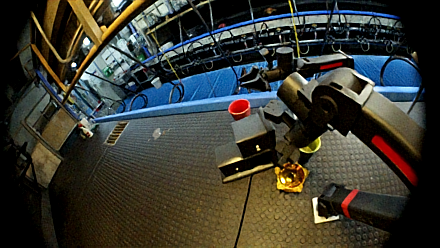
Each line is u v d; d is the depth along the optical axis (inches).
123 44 140.48
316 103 6.27
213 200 20.50
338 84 4.95
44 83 55.43
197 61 127.77
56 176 57.61
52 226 26.50
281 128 24.51
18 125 63.05
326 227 11.39
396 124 2.76
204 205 20.40
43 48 34.23
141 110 50.04
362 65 63.37
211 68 151.54
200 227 18.02
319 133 8.14
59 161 66.03
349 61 14.94
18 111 63.00
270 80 18.63
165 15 107.01
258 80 17.83
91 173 39.70
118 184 30.66
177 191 23.89
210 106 35.64
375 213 4.29
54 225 27.18
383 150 3.42
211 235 16.66
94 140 58.76
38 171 48.97
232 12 143.48
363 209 5.50
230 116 31.90
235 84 102.98
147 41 127.75
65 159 67.19
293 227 13.46
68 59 30.07
